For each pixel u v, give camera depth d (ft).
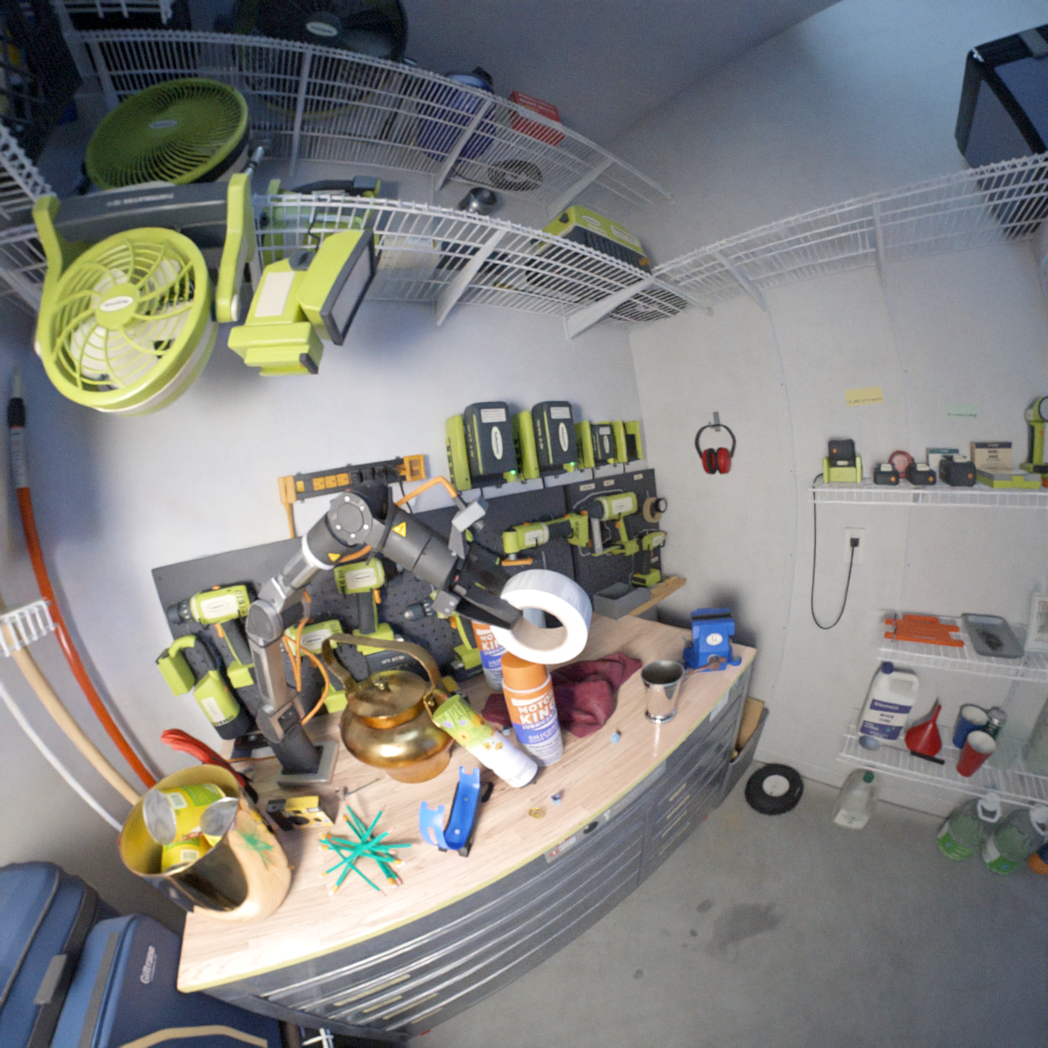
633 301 3.304
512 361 3.353
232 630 1.599
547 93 2.453
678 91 2.254
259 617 1.160
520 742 1.696
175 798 0.478
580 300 3.385
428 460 2.880
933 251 1.197
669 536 4.598
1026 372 0.837
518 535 3.012
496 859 1.006
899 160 1.002
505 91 2.355
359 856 0.910
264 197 0.854
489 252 1.997
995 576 1.265
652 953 1.211
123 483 1.215
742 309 3.083
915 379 1.775
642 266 2.702
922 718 1.724
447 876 0.884
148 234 0.461
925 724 1.497
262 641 1.272
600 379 4.111
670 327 3.910
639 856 1.762
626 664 2.599
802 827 2.109
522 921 1.037
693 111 2.314
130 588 1.228
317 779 1.343
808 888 1.324
